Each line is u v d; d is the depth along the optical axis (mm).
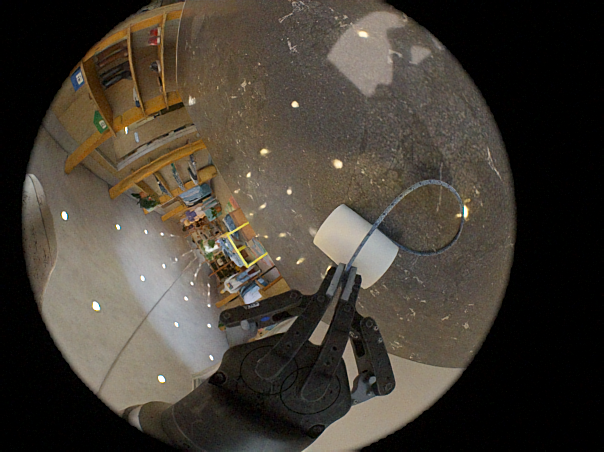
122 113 867
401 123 75
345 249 136
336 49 68
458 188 52
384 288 173
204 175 3833
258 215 451
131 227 2256
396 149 92
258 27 88
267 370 50
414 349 126
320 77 104
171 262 3712
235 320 84
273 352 60
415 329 126
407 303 138
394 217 125
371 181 131
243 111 238
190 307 2981
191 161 3068
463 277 55
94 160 1096
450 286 72
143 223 3021
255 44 116
